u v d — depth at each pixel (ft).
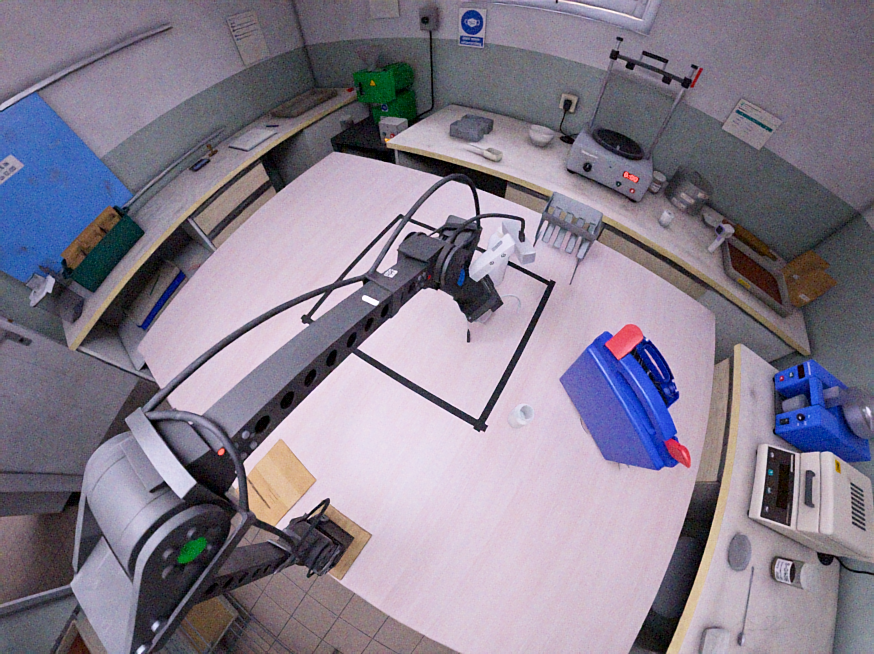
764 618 0.981
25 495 2.418
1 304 1.810
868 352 1.427
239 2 2.628
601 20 2.312
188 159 3.782
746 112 1.986
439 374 2.319
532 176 3.288
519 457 2.025
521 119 4.175
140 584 0.229
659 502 1.776
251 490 1.868
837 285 1.954
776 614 0.971
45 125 1.539
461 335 2.465
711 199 3.235
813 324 2.242
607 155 2.846
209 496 0.385
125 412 4.133
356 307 0.843
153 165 3.232
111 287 2.540
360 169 3.635
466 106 4.440
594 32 2.345
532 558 1.683
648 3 1.843
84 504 0.274
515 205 3.212
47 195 1.915
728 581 1.173
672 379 2.115
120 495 0.274
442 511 1.866
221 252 3.039
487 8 2.658
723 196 3.052
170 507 0.305
